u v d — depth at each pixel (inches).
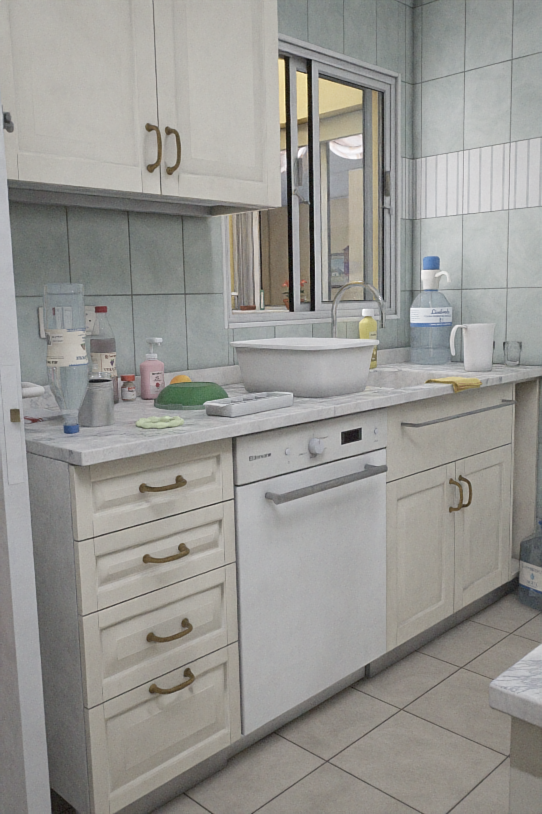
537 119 108.80
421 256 125.17
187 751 68.21
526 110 109.79
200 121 75.68
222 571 69.21
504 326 116.17
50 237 78.99
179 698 66.88
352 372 85.23
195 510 66.25
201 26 74.78
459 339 121.96
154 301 89.22
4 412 43.91
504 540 109.15
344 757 76.06
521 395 114.66
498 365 115.47
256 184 81.85
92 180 67.46
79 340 62.34
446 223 121.17
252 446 70.03
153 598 63.69
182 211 88.87
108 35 67.44
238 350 89.00
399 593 91.02
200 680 68.70
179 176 74.33
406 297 126.10
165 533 64.04
